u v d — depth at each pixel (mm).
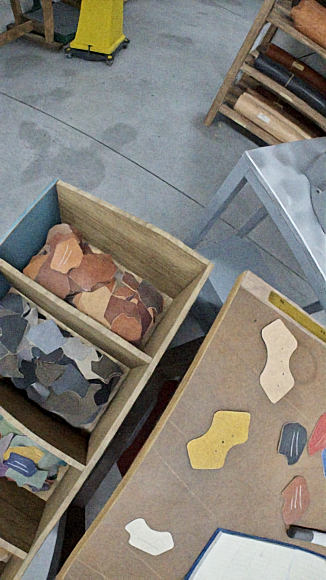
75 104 1570
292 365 462
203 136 1708
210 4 2547
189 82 1859
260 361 451
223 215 1565
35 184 1366
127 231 646
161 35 2030
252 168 585
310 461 421
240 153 1739
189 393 412
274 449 415
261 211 1092
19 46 1654
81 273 684
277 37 1421
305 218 567
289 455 415
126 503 345
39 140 1443
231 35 2329
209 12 2449
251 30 1055
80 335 733
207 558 325
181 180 1567
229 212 1580
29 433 429
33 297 645
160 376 1076
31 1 1692
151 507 351
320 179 575
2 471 545
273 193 566
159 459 375
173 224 1477
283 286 1531
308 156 634
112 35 1537
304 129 1621
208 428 403
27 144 1419
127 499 348
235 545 340
